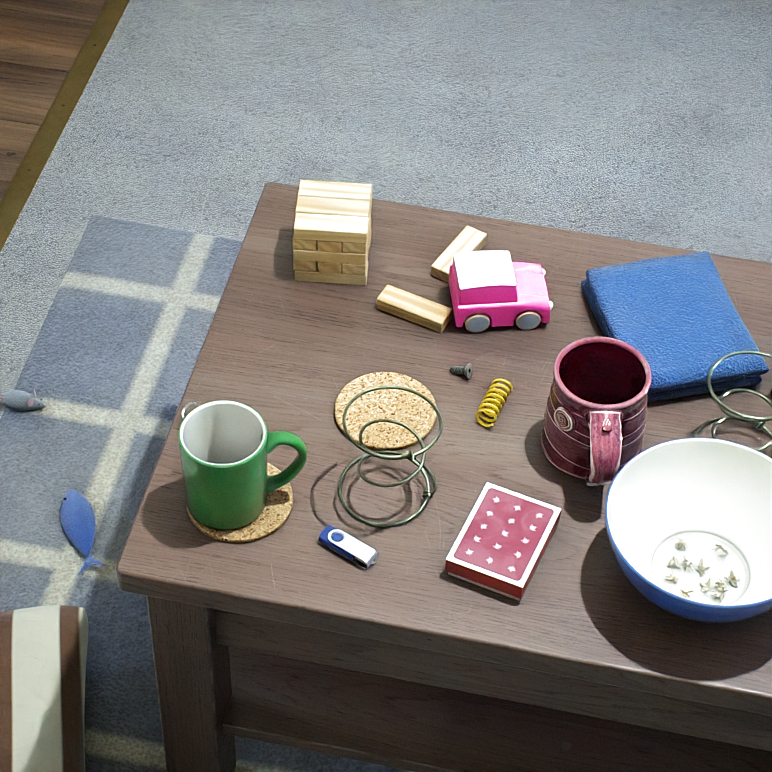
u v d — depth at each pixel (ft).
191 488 5.566
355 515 5.727
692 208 8.862
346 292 6.393
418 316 6.268
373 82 9.438
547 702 5.825
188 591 5.566
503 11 9.867
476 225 6.637
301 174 8.953
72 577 7.295
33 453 7.714
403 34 9.711
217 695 6.144
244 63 9.514
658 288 6.283
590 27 9.793
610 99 9.396
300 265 6.370
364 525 5.715
